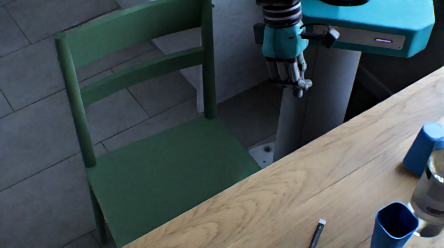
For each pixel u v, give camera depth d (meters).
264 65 2.348
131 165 1.593
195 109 2.319
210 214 1.168
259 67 2.337
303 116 1.604
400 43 1.291
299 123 1.630
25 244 1.947
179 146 1.636
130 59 2.475
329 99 1.543
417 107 1.352
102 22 1.351
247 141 2.232
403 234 1.101
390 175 1.235
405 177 1.233
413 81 2.181
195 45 2.088
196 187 1.557
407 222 1.080
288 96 1.606
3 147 2.184
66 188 2.085
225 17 2.034
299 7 0.973
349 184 1.219
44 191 2.074
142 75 1.512
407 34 1.272
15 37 2.541
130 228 1.479
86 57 1.388
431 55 2.049
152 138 1.649
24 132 2.229
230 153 1.626
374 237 1.087
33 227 1.987
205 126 1.680
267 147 2.142
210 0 1.441
